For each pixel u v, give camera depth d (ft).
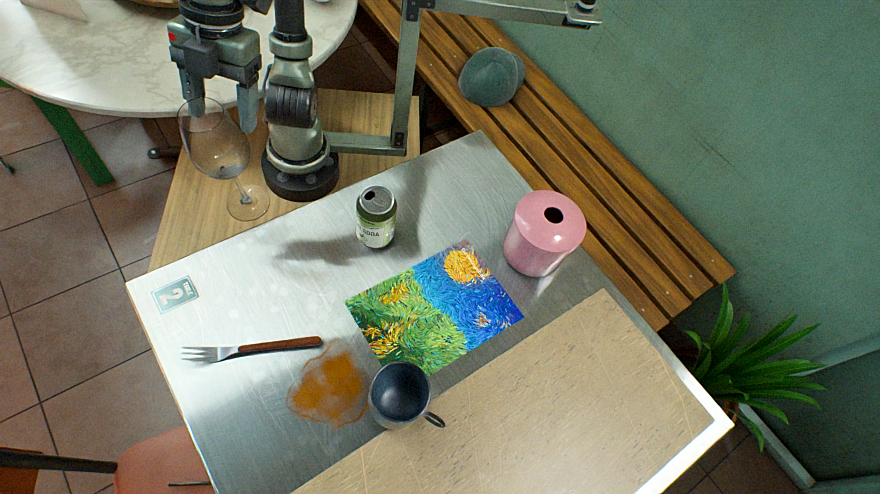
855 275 3.644
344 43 7.289
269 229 2.887
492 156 3.388
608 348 2.816
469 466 2.414
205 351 2.507
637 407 2.673
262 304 2.666
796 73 3.390
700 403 2.733
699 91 4.018
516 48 5.489
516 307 2.863
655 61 4.225
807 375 4.597
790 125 3.565
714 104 3.962
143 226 5.460
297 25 2.877
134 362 4.770
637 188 4.746
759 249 4.188
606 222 4.499
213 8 1.870
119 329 4.898
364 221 2.660
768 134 3.718
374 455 2.379
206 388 2.424
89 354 4.749
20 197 5.425
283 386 2.478
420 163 3.273
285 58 2.976
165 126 6.141
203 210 3.555
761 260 4.217
